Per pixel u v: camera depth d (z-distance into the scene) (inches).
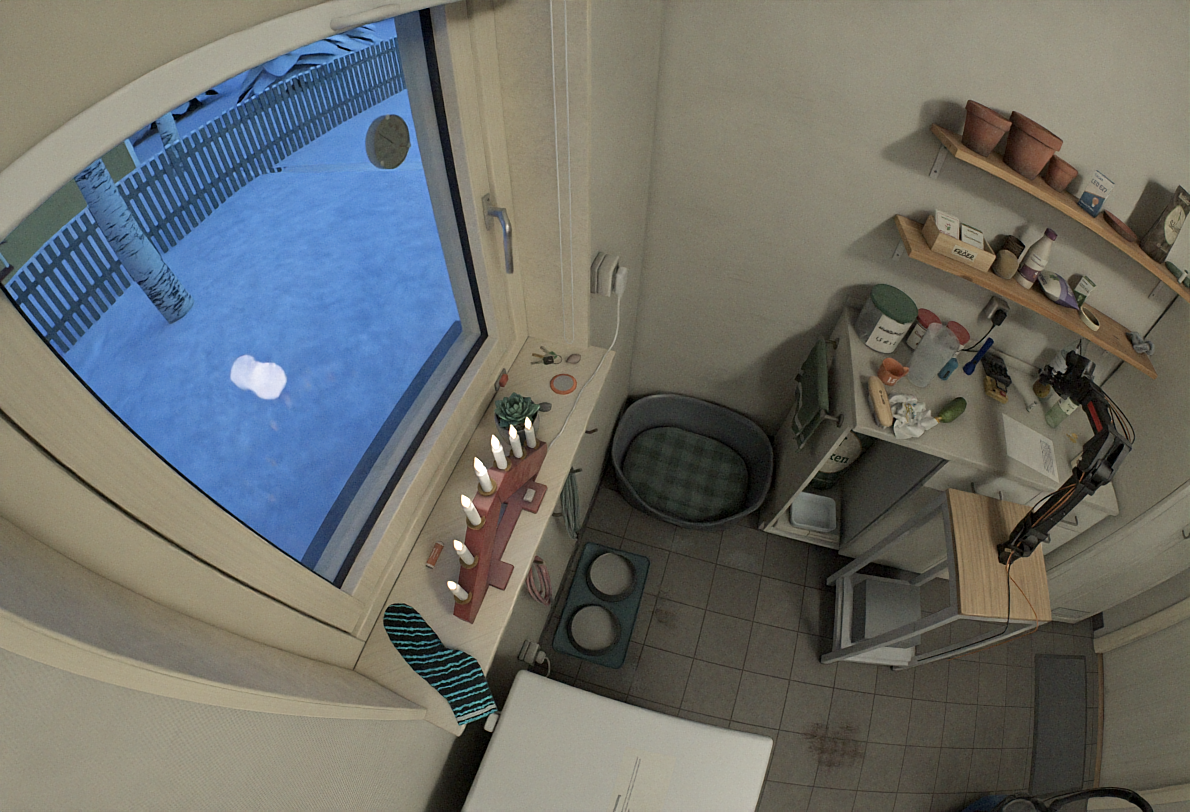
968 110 25.87
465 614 25.27
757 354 66.33
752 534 72.10
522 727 29.18
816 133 38.66
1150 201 21.23
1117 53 13.94
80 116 3.81
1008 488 40.11
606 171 31.90
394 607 26.58
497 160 26.05
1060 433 40.41
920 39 26.05
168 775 6.52
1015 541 32.66
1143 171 19.87
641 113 37.28
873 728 51.28
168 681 6.66
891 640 42.24
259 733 10.22
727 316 62.90
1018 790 38.18
